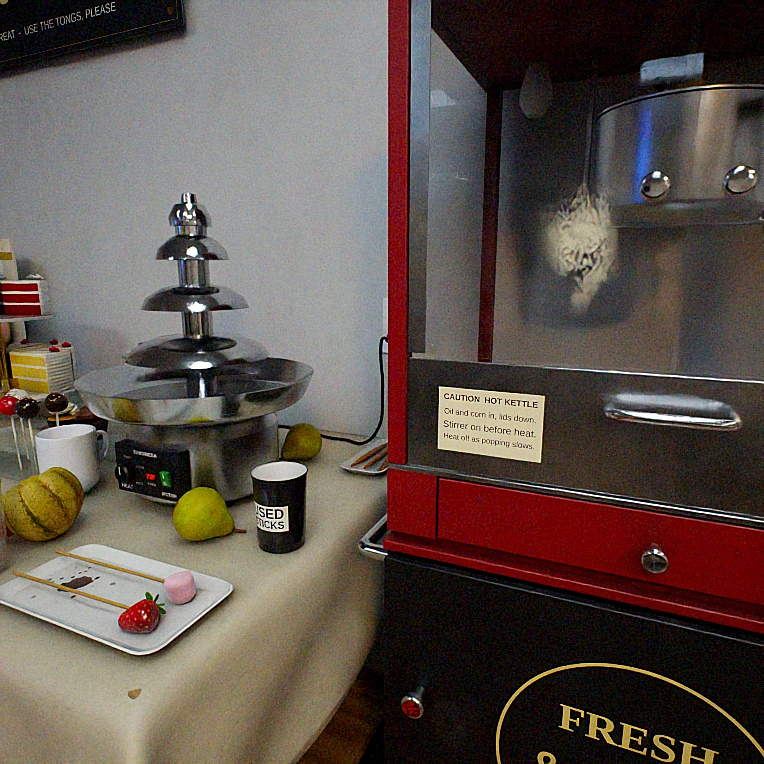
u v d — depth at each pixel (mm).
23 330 1473
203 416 717
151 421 713
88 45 1269
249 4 1113
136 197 1332
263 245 1207
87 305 1474
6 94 1451
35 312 1206
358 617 799
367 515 829
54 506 695
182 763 485
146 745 447
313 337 1199
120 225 1371
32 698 490
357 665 792
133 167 1318
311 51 1077
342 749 1033
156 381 978
